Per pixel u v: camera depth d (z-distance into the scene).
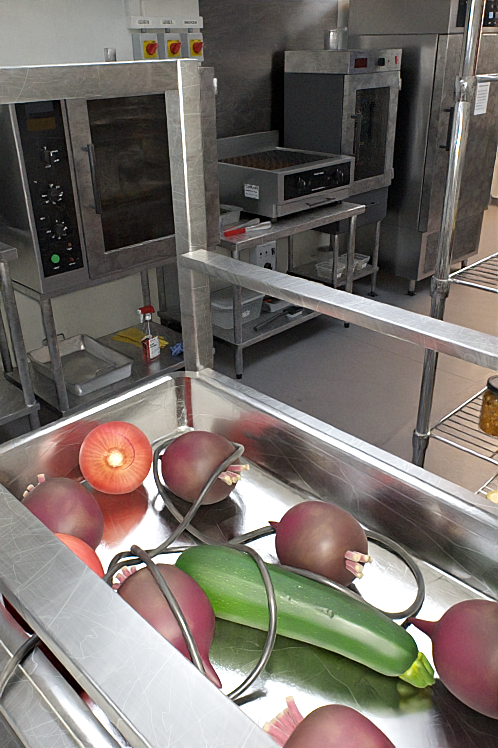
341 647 0.439
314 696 0.434
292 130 3.726
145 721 0.208
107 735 0.345
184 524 0.546
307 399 3.061
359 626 0.436
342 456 0.579
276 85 3.688
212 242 2.840
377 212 3.949
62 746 0.345
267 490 0.632
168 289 3.604
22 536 0.287
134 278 3.413
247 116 3.608
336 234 3.759
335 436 0.607
